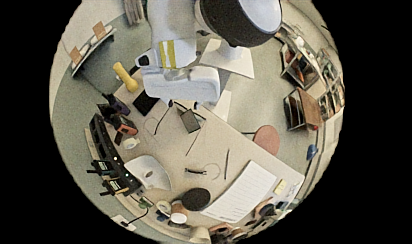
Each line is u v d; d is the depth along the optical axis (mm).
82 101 327
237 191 190
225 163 264
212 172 249
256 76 1463
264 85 1371
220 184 223
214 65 502
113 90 993
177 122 338
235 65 509
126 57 937
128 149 271
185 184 225
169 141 303
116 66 261
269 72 1545
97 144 205
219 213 138
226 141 303
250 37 65
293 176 152
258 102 1213
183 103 376
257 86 1355
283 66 1729
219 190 210
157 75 195
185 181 232
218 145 297
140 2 517
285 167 205
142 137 303
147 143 293
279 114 1104
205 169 256
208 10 57
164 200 179
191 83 202
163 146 293
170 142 301
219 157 276
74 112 186
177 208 130
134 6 490
